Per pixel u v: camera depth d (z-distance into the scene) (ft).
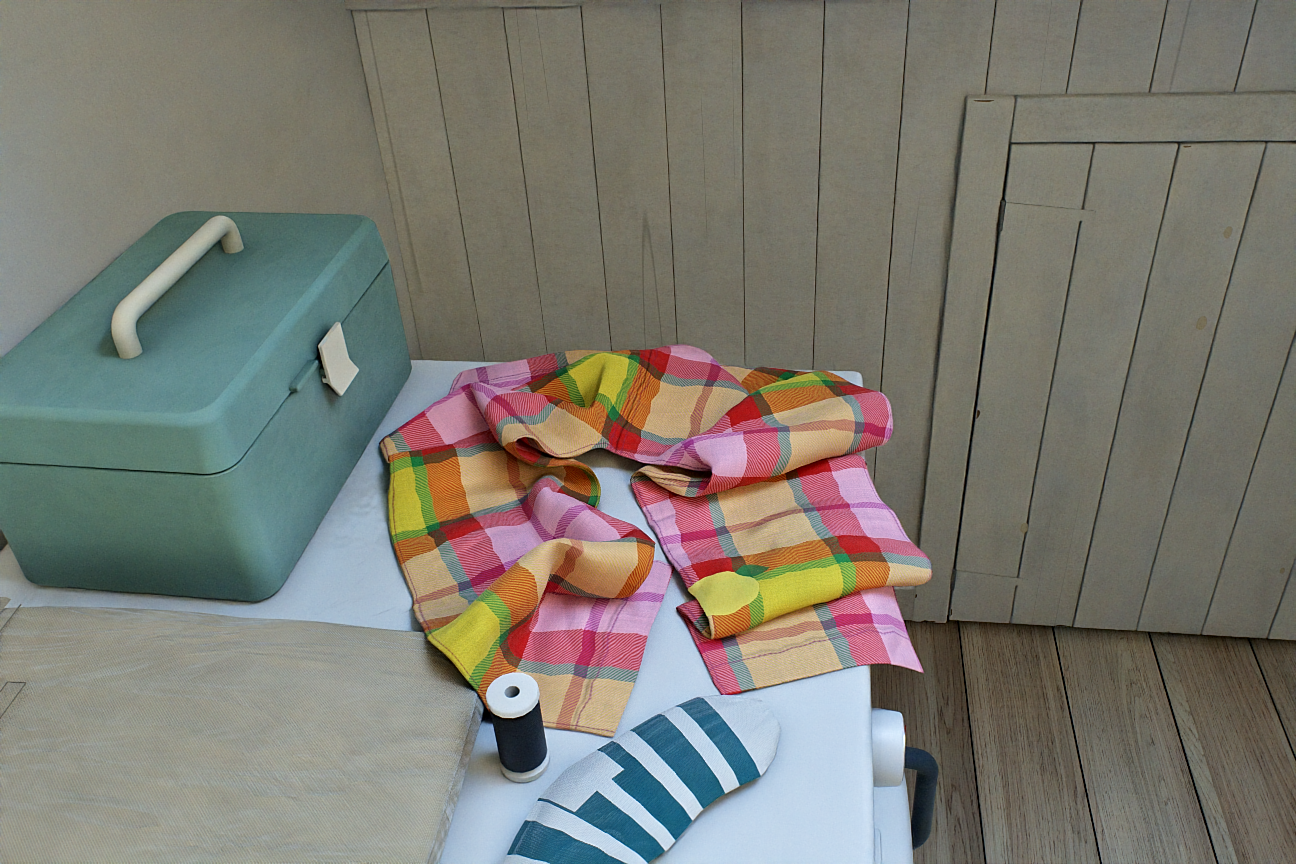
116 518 2.277
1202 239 4.602
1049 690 5.610
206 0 3.529
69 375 2.265
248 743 1.954
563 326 5.314
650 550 2.235
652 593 2.312
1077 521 5.501
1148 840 4.923
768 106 4.575
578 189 4.900
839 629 2.202
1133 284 4.754
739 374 2.952
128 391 2.204
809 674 2.118
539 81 4.646
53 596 2.426
